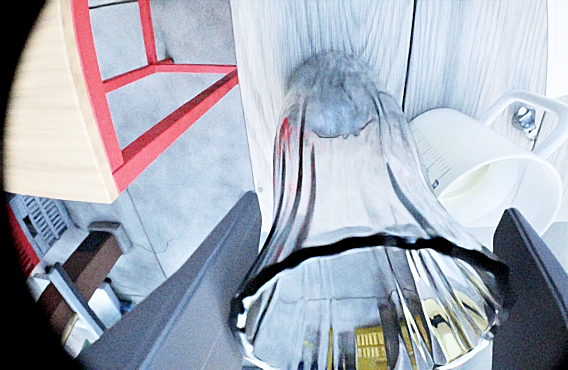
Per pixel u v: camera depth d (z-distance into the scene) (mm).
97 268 1104
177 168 1132
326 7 206
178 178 1156
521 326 55
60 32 182
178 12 849
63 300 887
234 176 1154
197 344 52
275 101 241
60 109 212
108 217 1262
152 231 1303
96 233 1213
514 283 60
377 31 215
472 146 167
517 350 55
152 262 1412
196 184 1171
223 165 1128
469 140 174
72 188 252
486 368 1012
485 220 221
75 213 1252
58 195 256
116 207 1231
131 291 1543
